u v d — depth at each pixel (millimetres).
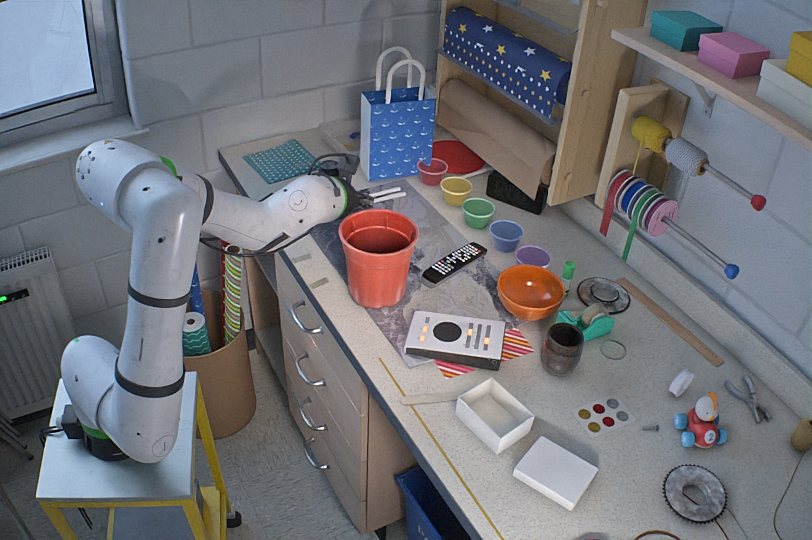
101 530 1833
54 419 1345
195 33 1709
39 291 1787
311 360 1710
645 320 1434
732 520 1028
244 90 1888
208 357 1919
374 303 1402
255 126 1976
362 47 2002
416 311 1371
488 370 1298
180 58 1729
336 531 1918
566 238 1663
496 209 1749
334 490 1915
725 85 1010
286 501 1989
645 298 1489
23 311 1788
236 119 1929
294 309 1590
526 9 1414
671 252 1498
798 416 1215
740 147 1240
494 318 1412
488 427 1130
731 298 1366
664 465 1126
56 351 1928
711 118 1286
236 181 1815
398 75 2132
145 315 999
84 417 1208
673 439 1174
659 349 1363
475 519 1036
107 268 1981
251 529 1900
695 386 1281
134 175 978
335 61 1984
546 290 1442
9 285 1718
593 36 1314
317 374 1696
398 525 1947
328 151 1947
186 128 1861
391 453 1620
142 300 986
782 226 1196
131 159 992
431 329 1324
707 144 1316
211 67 1793
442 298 1454
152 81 1725
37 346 1879
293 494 2011
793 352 1238
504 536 1013
